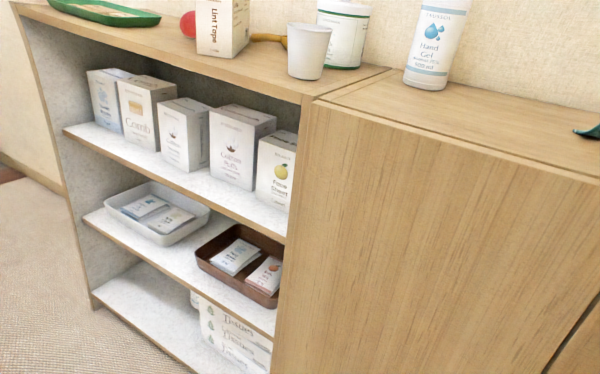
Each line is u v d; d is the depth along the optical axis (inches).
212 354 39.91
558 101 23.51
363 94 20.32
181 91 40.53
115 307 43.71
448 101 21.04
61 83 34.09
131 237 38.53
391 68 27.76
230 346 38.31
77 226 40.54
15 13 30.27
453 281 17.75
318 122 18.37
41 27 31.48
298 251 22.60
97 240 43.37
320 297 23.08
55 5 29.95
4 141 70.90
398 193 17.51
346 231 20.03
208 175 31.03
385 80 23.92
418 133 15.99
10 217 60.77
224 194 28.75
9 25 54.07
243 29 26.53
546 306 15.89
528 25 22.90
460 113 19.18
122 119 33.72
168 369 41.57
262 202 28.39
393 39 27.24
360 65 27.27
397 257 18.91
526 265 15.66
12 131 67.54
